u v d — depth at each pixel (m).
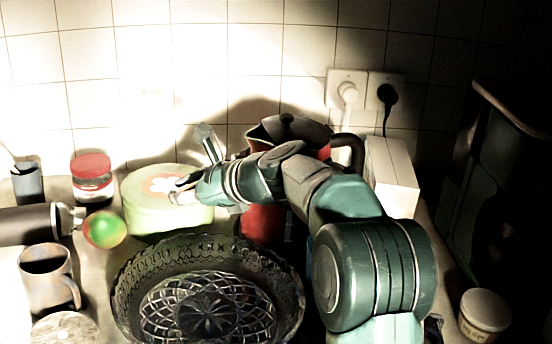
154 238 0.934
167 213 0.893
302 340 0.744
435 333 0.634
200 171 0.780
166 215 0.896
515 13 0.809
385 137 0.988
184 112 1.057
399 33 0.891
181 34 0.950
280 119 0.771
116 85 1.030
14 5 0.930
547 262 0.817
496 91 0.672
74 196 1.061
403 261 0.366
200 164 1.132
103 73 1.015
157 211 0.895
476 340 0.691
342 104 0.981
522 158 0.607
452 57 0.901
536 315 0.721
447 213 0.856
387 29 0.890
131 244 0.952
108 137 1.107
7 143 1.131
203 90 1.022
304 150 0.572
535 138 0.580
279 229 0.826
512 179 0.635
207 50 0.966
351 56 0.938
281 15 0.904
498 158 0.661
